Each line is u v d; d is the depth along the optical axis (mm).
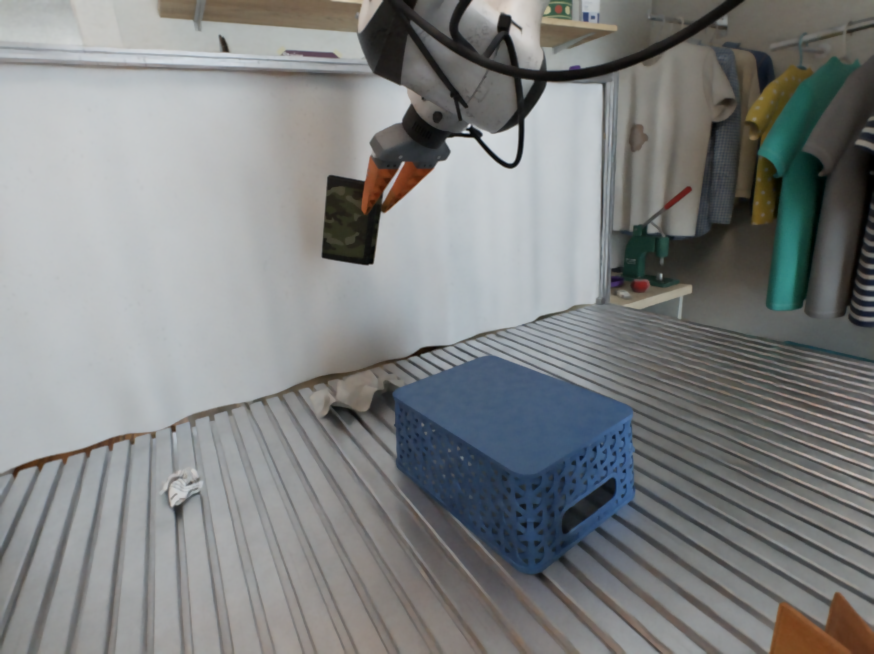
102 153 702
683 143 1652
